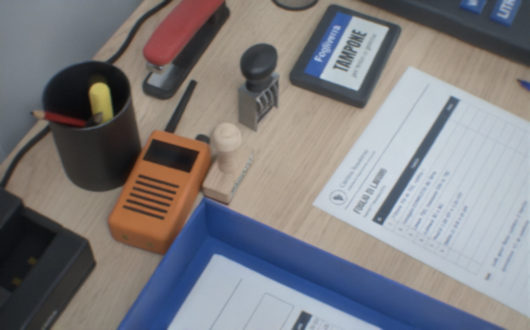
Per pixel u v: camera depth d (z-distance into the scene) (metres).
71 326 0.696
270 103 0.819
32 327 0.653
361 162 0.800
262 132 0.822
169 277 0.690
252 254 0.733
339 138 0.818
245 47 0.889
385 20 0.917
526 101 0.851
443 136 0.820
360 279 0.675
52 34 0.851
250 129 0.824
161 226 0.711
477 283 0.724
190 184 0.739
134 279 0.724
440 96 0.851
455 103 0.846
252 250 0.727
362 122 0.831
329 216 0.765
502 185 0.786
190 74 0.866
